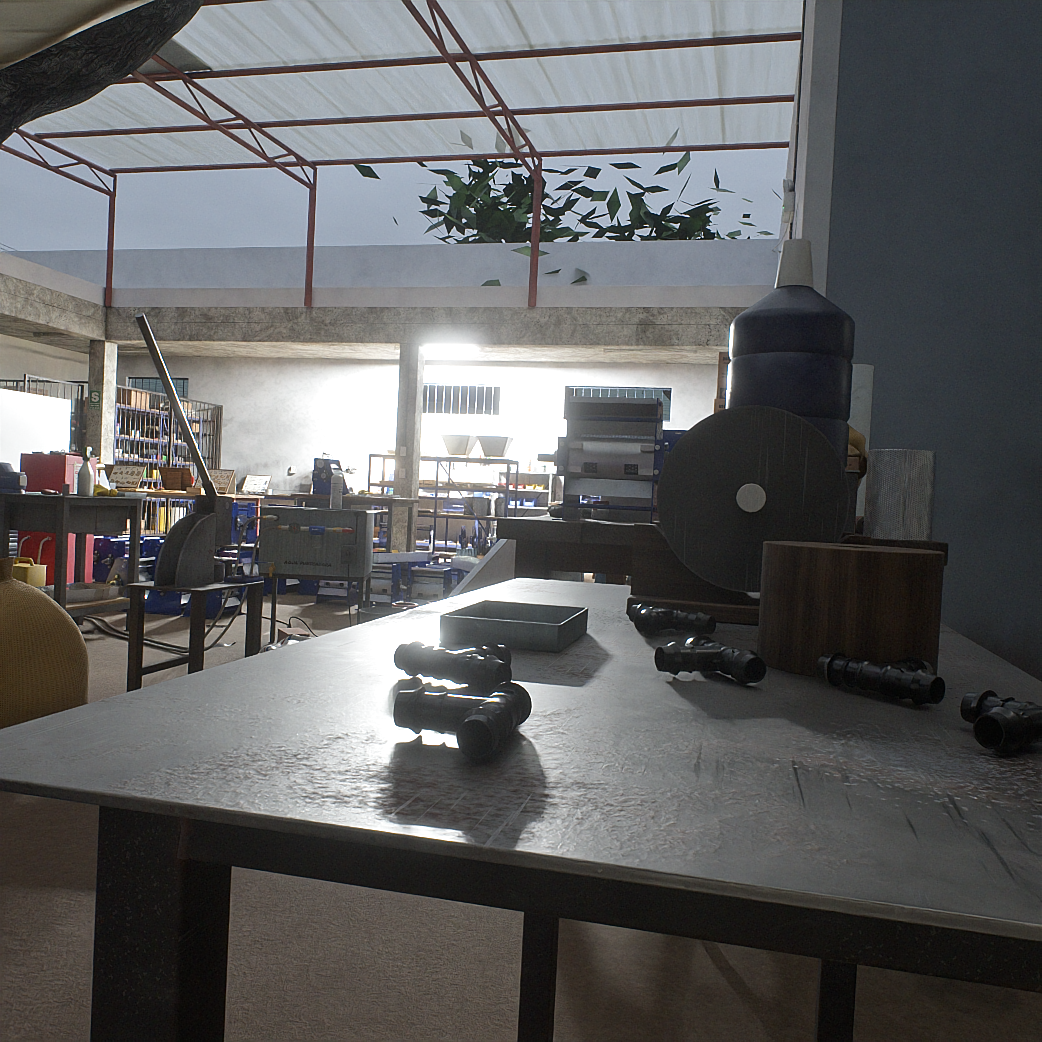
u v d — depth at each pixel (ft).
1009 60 16.428
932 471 8.103
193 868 1.238
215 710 1.452
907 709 1.723
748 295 34.756
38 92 13.671
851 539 2.870
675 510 2.925
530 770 1.216
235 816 1.009
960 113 16.626
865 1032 5.416
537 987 3.876
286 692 1.605
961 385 16.679
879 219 16.968
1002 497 16.543
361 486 49.068
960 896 0.877
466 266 47.561
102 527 17.663
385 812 1.029
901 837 1.031
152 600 21.080
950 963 1.000
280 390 50.100
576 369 46.287
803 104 20.225
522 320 36.807
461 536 39.697
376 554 23.412
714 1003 5.650
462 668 1.688
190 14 16.039
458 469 47.694
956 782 1.259
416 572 22.893
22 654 9.784
